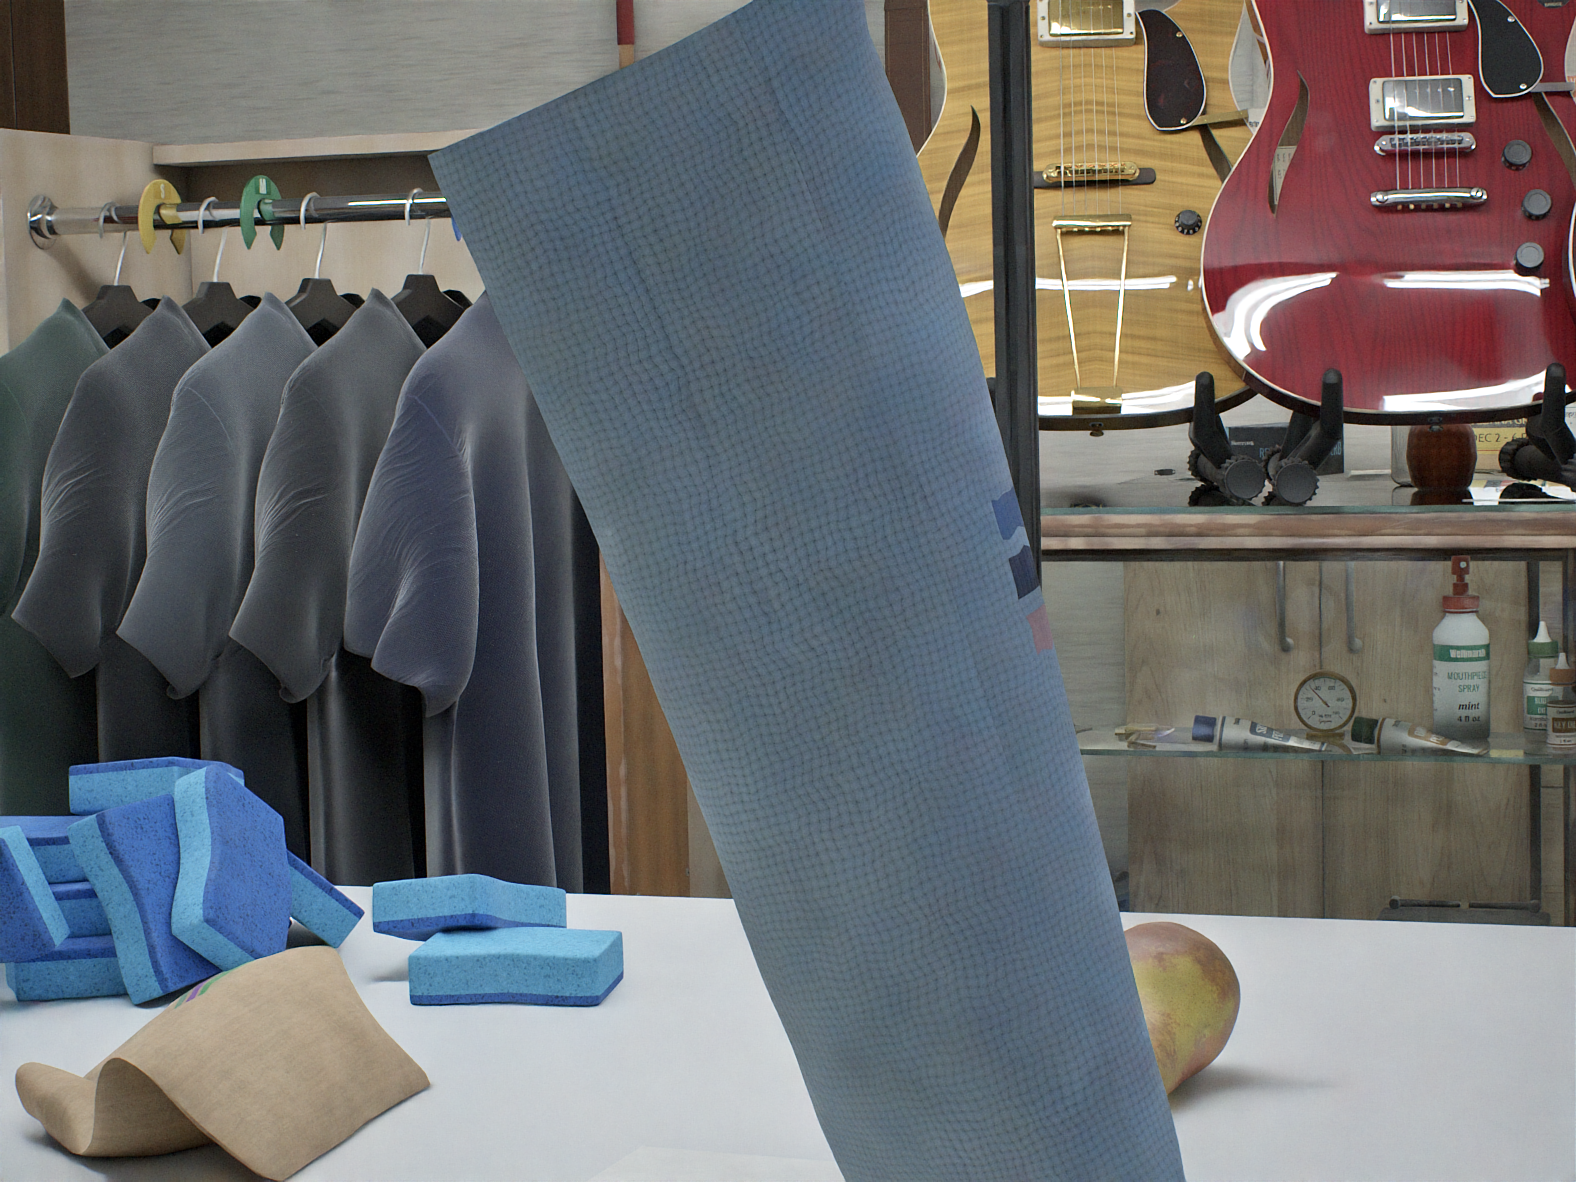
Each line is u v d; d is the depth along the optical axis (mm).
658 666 760
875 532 749
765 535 745
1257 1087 1329
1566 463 2633
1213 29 2837
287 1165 1226
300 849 2637
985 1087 757
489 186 733
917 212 764
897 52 4452
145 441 2614
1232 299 2677
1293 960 1588
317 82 4809
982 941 754
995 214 1666
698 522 745
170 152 3024
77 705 2688
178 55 4886
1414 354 2648
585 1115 1313
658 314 739
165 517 2517
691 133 738
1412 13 2710
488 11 4702
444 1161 1246
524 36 4686
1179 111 2801
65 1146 1271
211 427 2534
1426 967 1562
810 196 747
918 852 752
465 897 1579
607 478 746
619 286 737
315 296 2741
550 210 733
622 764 2629
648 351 739
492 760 2545
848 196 751
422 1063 1416
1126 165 2770
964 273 2782
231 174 3078
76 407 2579
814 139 748
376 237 3031
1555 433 2608
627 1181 1209
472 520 2469
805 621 747
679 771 2754
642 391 740
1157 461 4421
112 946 1579
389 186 3021
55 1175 1242
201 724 2623
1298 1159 1214
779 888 764
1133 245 2771
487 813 2549
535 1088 1363
